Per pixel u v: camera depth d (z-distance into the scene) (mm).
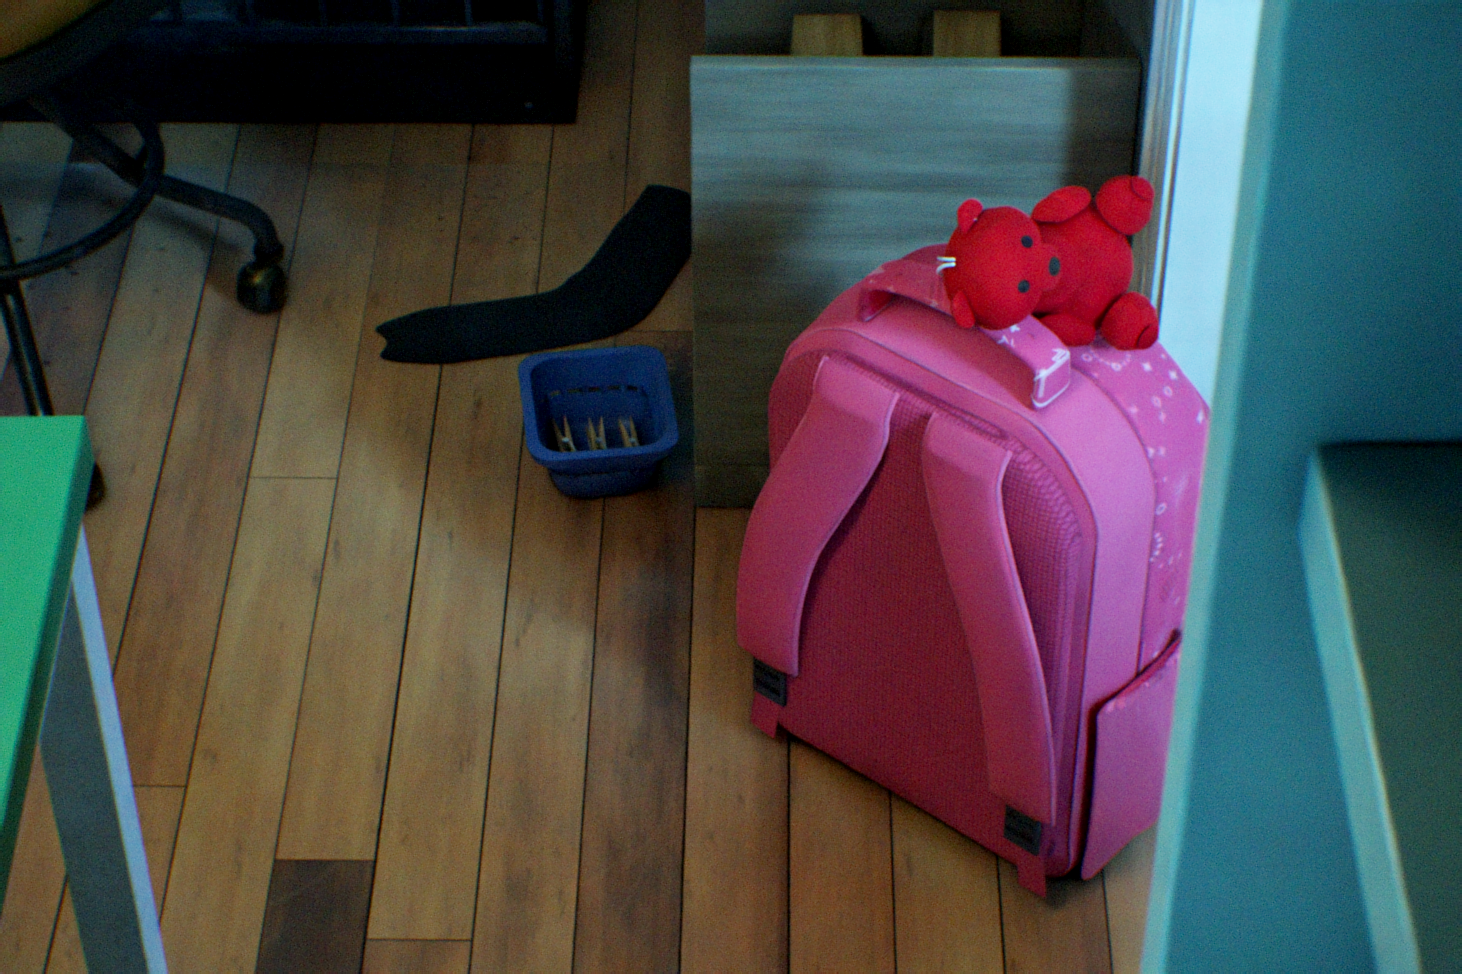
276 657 2660
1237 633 485
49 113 2816
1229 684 493
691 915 2440
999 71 2490
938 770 2423
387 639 2676
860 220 2588
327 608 2705
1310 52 415
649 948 2415
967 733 2374
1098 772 2361
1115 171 2551
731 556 2752
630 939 2422
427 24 3252
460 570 2741
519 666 2650
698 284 2635
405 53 3351
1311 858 519
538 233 3114
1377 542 442
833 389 2256
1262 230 435
